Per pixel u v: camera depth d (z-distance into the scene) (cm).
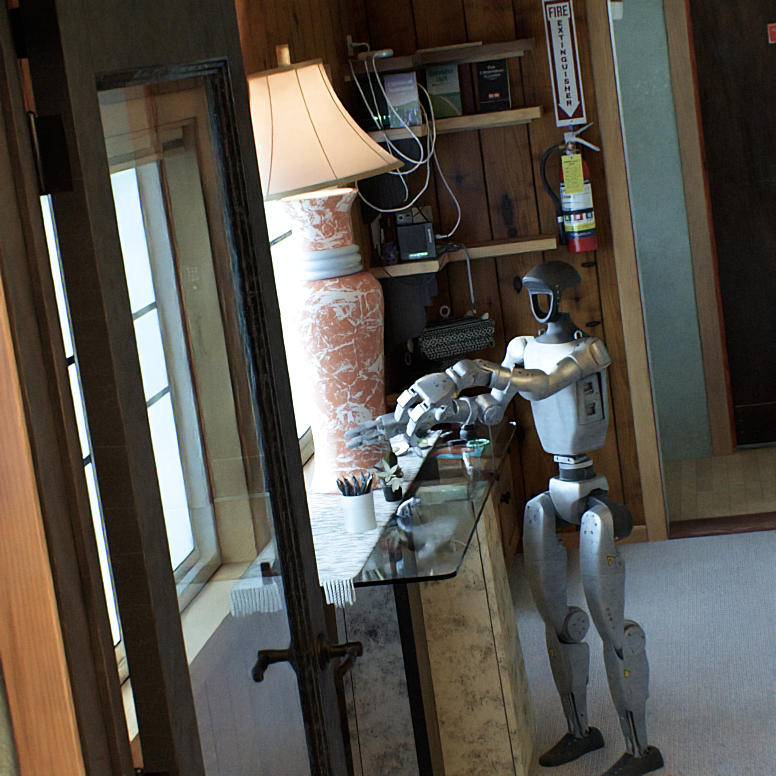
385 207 680.3
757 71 827.8
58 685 220.4
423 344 693.5
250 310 308.2
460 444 568.3
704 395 846.9
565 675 522.4
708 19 826.9
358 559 455.8
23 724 221.9
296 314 518.2
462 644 508.7
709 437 850.0
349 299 515.0
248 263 307.6
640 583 677.7
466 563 504.5
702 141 833.2
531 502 516.7
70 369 396.0
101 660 228.7
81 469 227.7
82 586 227.4
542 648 622.1
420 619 504.5
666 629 623.9
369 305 518.4
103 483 233.9
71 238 228.8
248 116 312.9
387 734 516.4
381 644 512.0
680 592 661.0
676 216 834.5
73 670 221.7
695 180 828.9
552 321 498.4
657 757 510.5
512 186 713.2
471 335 700.8
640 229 837.8
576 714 527.3
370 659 513.2
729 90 831.0
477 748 513.4
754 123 832.0
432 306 725.7
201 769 248.4
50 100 226.2
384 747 517.2
